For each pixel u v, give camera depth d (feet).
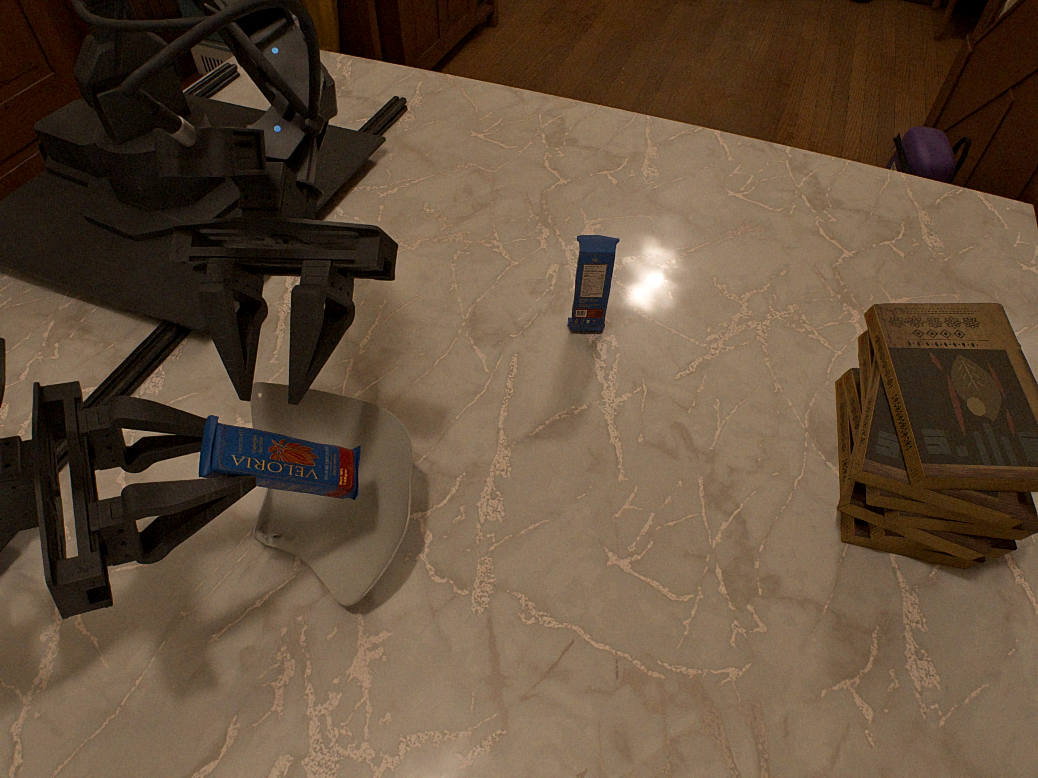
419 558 1.758
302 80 1.431
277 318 2.302
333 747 1.469
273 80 1.322
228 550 1.761
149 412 1.350
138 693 1.528
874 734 1.496
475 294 2.389
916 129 5.636
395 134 3.050
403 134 3.051
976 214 2.752
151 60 0.975
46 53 5.018
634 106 7.824
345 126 3.091
